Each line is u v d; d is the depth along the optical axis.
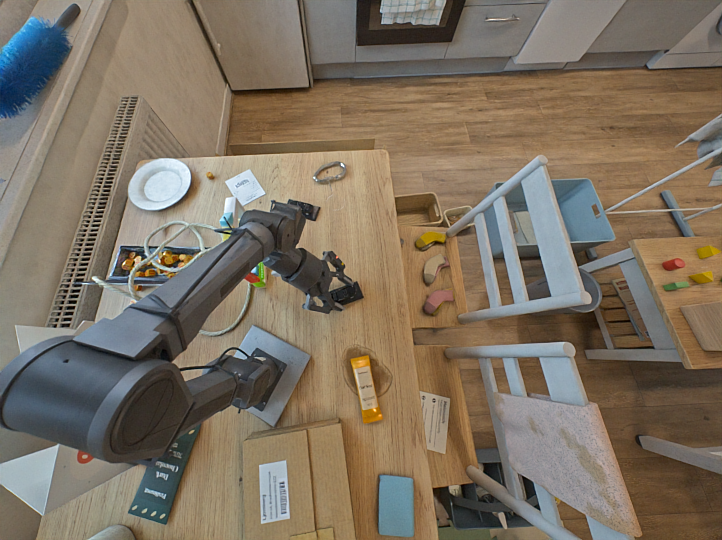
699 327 0.884
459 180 1.617
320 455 0.488
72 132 0.741
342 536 0.449
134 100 0.874
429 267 0.931
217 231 0.409
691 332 0.903
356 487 0.502
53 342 0.181
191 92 1.368
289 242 0.427
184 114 1.295
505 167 1.647
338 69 1.864
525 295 0.645
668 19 1.609
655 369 1.247
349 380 0.564
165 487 0.495
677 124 1.754
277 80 1.782
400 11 1.411
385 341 0.591
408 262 0.960
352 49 1.685
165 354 0.231
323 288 0.539
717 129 1.055
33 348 0.173
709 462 0.917
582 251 1.453
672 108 1.802
